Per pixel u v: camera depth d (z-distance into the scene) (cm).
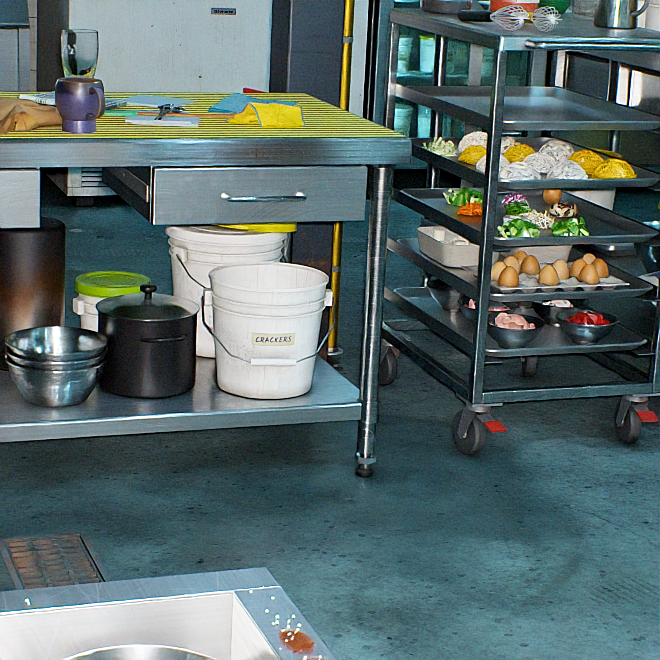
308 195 324.8
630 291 363.3
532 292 362.0
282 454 360.2
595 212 387.3
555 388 361.4
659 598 296.8
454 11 379.3
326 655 75.0
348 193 327.4
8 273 348.6
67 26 587.6
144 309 337.8
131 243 552.3
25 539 308.7
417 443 371.5
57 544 307.6
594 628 283.5
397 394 405.9
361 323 468.3
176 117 334.9
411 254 388.4
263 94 384.7
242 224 362.8
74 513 321.9
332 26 402.3
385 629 279.1
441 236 396.8
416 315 387.2
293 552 308.7
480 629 280.9
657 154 673.9
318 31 401.5
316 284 353.1
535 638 278.6
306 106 368.7
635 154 670.6
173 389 341.1
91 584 81.1
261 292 335.4
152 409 333.8
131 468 347.3
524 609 289.5
